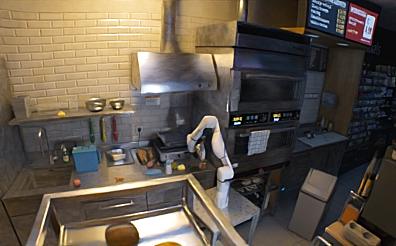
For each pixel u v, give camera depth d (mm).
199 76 1932
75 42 1909
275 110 2112
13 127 1776
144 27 2138
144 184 632
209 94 2206
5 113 1638
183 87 1884
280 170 2660
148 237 589
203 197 591
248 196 2732
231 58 1769
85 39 1937
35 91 1884
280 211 2884
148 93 2396
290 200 3121
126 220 588
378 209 1104
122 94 2282
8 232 1526
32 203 1541
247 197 2712
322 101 3485
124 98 2307
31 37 1715
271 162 2320
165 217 678
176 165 2124
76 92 2071
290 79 1960
